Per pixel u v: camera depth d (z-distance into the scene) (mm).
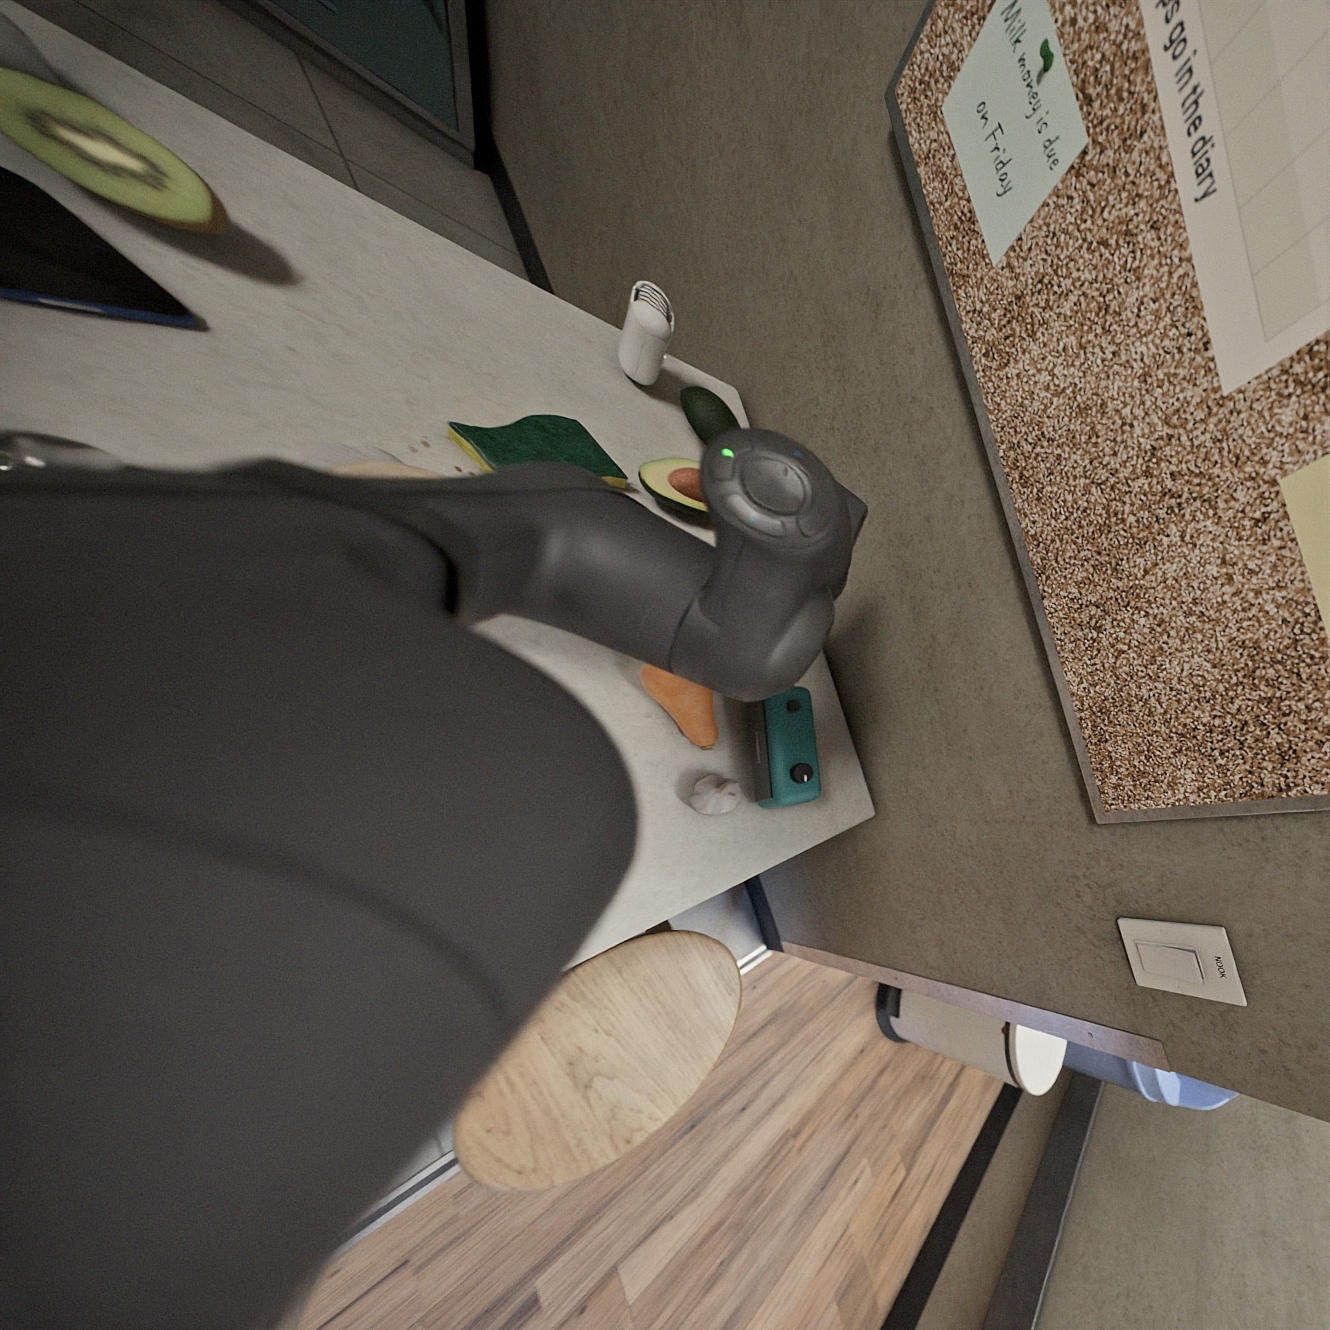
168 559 79
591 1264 767
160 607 66
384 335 369
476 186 996
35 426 261
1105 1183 1288
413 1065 59
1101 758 400
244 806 53
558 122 789
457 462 382
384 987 57
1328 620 281
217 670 61
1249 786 330
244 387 312
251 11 803
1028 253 344
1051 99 313
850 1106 1188
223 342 311
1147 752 373
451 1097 67
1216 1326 975
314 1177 51
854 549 575
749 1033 1028
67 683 52
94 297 279
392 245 387
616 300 817
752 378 625
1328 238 247
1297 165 249
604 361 499
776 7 463
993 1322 1071
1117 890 445
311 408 331
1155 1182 1254
